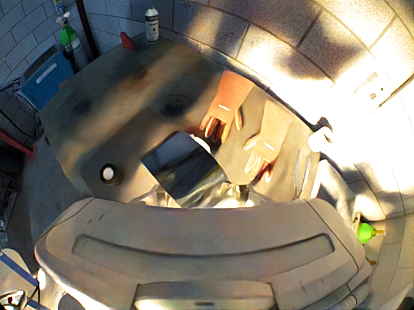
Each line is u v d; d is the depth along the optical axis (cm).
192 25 60.8
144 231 6.7
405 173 28.2
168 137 14.6
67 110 40.6
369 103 31.6
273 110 55.3
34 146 99.2
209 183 12.4
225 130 47.5
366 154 49.0
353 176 64.3
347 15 18.9
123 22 78.7
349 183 70.5
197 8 50.7
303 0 25.8
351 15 17.7
